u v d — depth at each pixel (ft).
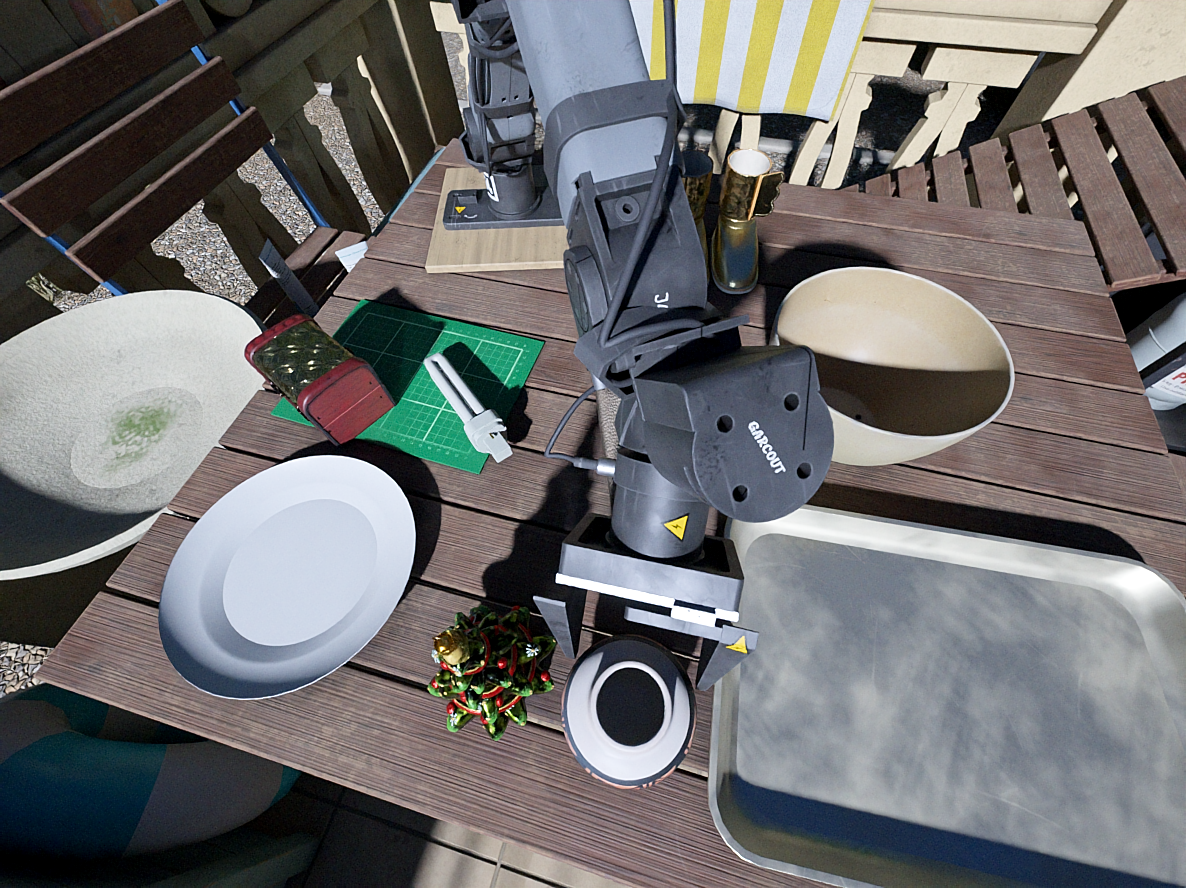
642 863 1.034
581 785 1.105
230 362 2.285
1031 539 1.383
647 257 0.727
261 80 3.261
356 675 1.228
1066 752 1.120
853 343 1.570
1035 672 1.205
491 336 1.799
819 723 1.155
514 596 1.322
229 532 1.385
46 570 1.643
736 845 0.990
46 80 2.112
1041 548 1.294
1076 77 3.426
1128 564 1.272
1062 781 1.093
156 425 2.178
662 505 0.835
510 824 1.071
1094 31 3.288
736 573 0.840
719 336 0.759
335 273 3.320
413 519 1.368
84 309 2.269
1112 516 1.414
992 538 1.309
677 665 1.032
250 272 3.766
